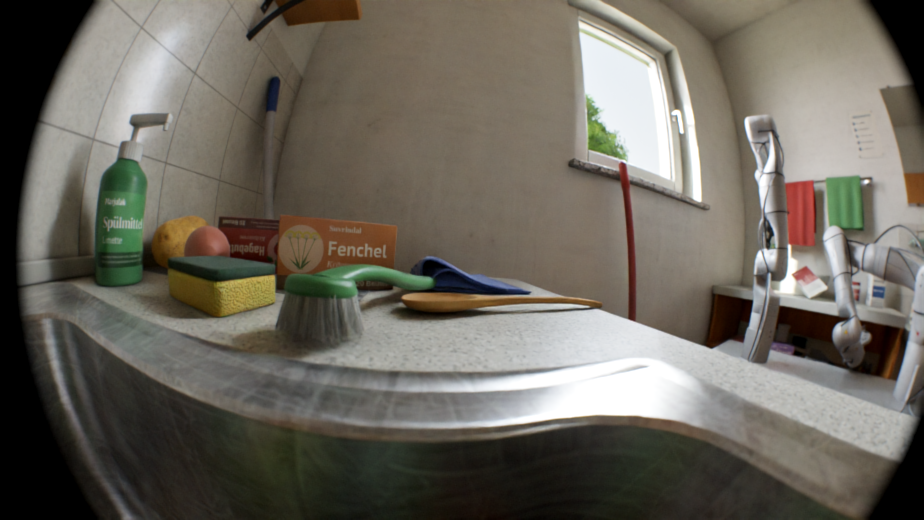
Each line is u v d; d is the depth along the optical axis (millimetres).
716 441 53
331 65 562
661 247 852
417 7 600
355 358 114
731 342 657
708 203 929
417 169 646
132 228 96
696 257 915
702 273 934
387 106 614
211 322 105
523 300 254
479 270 698
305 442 57
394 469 64
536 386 101
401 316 198
